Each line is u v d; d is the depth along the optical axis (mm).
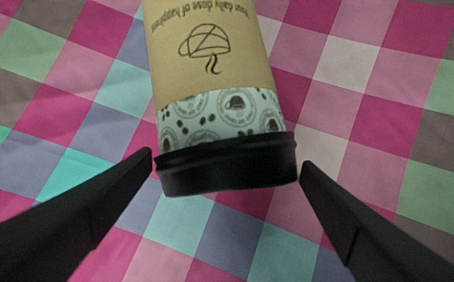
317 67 300
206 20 107
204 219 267
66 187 279
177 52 107
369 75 296
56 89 303
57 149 288
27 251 55
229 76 103
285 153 108
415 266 60
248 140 96
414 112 285
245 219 265
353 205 83
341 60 301
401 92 290
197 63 103
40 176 282
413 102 287
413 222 261
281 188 271
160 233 265
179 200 272
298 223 263
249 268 255
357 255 75
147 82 303
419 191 267
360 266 73
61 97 301
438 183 269
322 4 317
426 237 259
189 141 101
